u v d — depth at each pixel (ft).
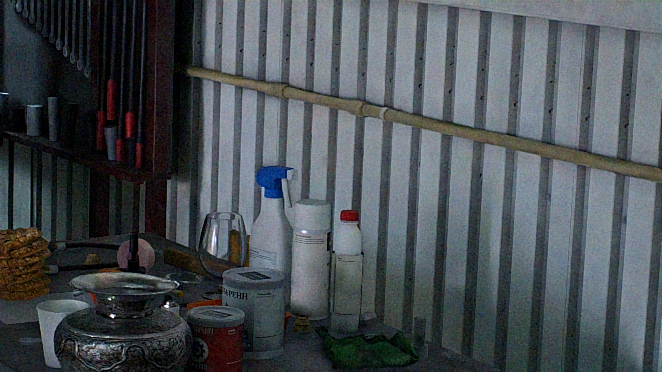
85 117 14.290
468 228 11.127
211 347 8.351
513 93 10.703
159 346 7.896
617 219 10.016
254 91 13.171
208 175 13.835
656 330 9.845
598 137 10.059
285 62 12.839
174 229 14.441
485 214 10.966
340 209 12.314
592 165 9.898
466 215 11.126
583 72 10.136
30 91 15.627
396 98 11.670
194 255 10.832
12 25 15.855
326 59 12.334
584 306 10.255
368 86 11.929
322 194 12.492
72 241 11.525
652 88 9.670
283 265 9.913
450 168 11.316
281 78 12.858
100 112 14.224
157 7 13.316
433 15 11.273
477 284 11.080
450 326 11.344
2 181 17.229
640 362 9.896
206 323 8.337
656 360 9.862
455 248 11.244
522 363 10.763
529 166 10.582
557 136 10.348
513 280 10.781
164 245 11.515
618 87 9.894
